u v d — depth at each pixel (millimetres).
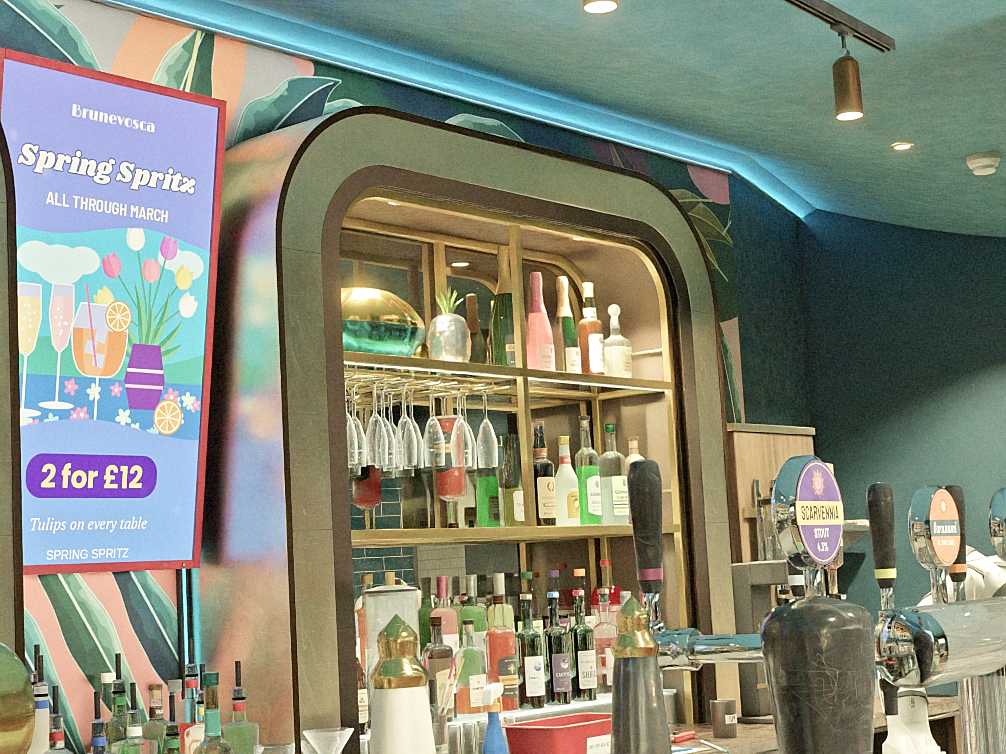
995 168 5493
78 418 3711
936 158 5328
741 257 6274
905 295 6967
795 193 6822
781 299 6788
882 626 1611
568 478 4878
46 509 3654
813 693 1385
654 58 4119
